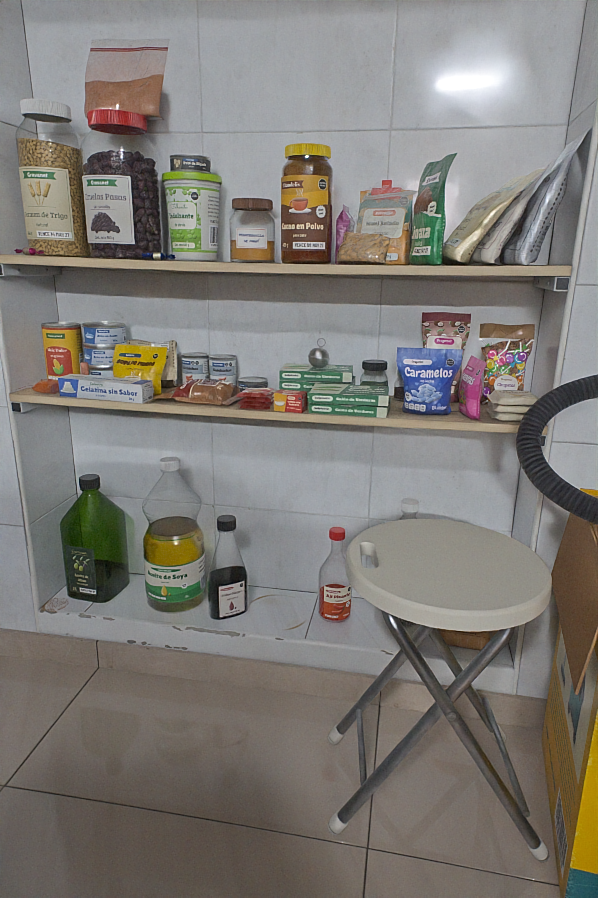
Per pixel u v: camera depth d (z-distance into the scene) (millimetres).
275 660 1238
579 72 994
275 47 1084
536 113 1044
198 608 1324
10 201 1136
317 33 1067
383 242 984
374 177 1116
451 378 1042
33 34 1151
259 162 1144
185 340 1271
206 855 911
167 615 1297
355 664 1207
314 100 1097
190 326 1261
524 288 1126
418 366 1059
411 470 1267
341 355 1222
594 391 938
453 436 1230
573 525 957
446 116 1068
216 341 1261
